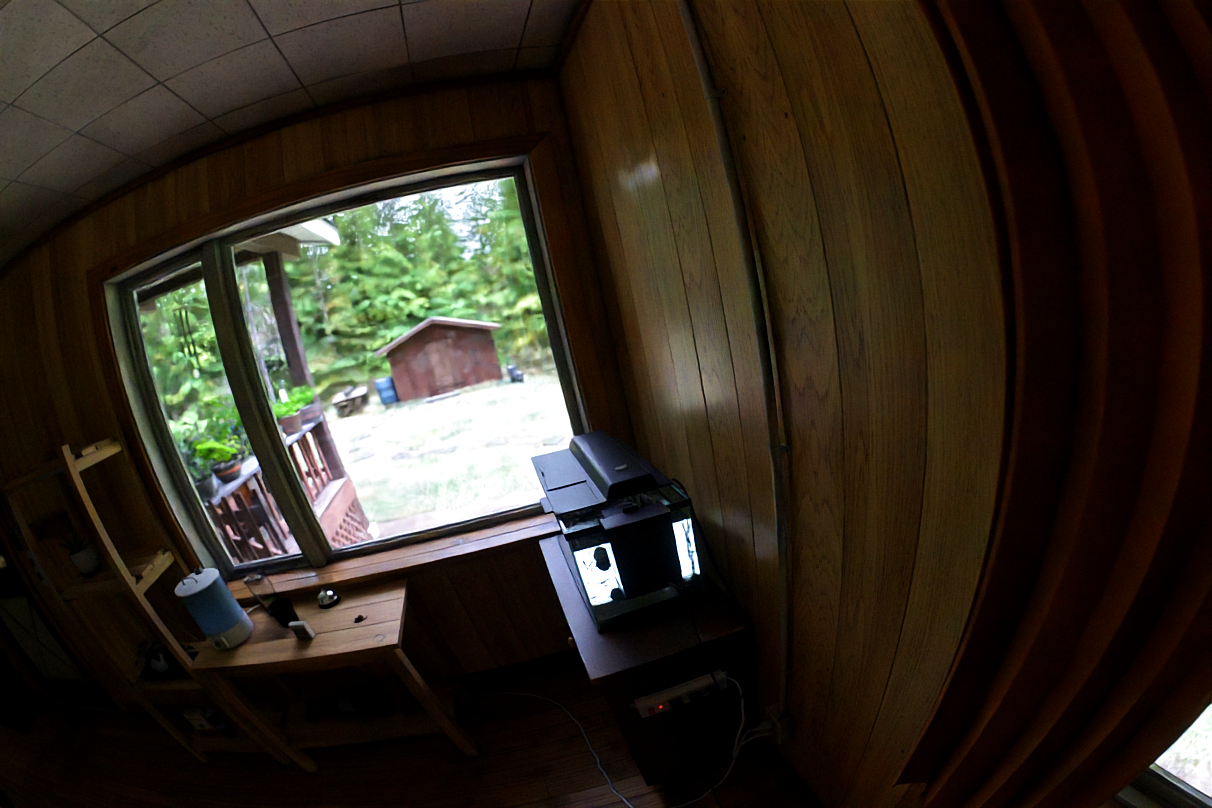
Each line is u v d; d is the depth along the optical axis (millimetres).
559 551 1379
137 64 366
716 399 904
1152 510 158
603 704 1466
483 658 1601
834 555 653
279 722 1195
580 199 1335
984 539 382
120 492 1013
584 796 1055
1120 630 166
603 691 873
